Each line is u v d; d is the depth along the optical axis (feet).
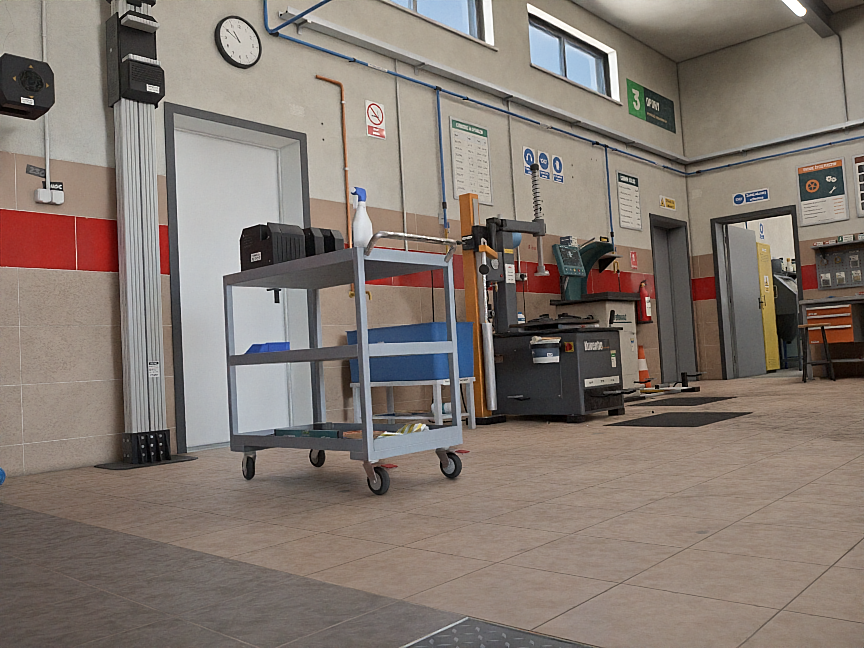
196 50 15.497
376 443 8.598
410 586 5.038
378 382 16.591
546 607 4.457
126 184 13.279
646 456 10.506
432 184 20.633
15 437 12.395
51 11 13.360
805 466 8.865
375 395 18.452
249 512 8.029
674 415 16.415
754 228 39.161
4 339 12.386
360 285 8.603
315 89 17.796
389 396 17.921
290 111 17.194
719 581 4.746
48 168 13.052
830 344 29.219
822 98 29.399
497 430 15.561
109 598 5.133
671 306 33.000
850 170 28.740
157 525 7.593
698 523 6.342
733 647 3.692
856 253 28.554
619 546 5.752
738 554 5.329
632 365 22.213
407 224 19.758
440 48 21.335
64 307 13.143
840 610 4.099
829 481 7.839
